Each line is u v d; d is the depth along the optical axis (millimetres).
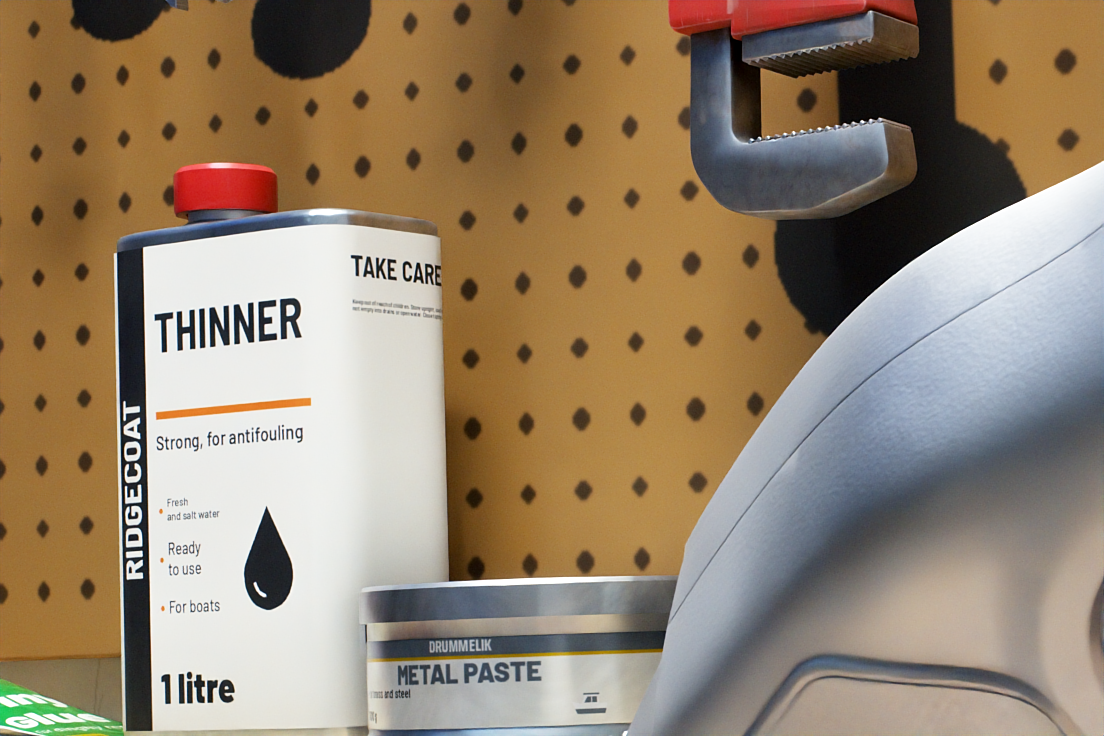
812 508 258
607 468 1056
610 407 1056
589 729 927
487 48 1091
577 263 1066
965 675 258
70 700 1230
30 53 1219
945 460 247
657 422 1045
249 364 1025
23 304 1217
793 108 1019
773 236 1022
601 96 1063
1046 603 249
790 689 261
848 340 267
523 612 924
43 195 1212
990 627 254
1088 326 241
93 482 1192
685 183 1042
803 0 930
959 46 984
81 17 1204
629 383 1052
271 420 1019
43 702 1114
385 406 1024
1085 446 240
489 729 925
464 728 927
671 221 1045
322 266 1012
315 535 1009
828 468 258
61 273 1205
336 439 1010
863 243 1002
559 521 1067
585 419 1062
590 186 1064
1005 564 248
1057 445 241
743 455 282
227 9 1161
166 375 1045
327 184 1131
